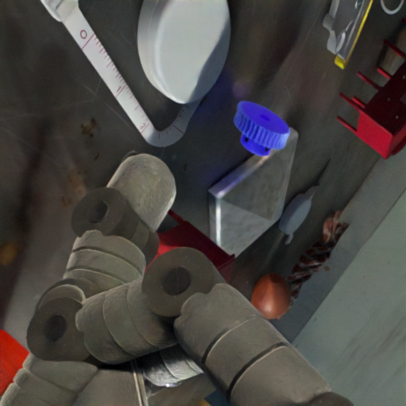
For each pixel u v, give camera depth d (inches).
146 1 6.08
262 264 20.18
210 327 3.91
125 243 5.57
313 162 16.43
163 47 6.41
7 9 4.85
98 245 5.36
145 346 4.51
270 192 12.97
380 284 28.71
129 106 7.20
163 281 4.23
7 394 4.35
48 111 6.10
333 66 12.37
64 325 4.38
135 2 6.06
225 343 3.82
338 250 27.72
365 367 31.24
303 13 9.46
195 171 10.21
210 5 6.60
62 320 4.40
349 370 31.80
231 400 3.89
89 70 6.19
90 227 5.50
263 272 21.28
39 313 4.53
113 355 4.52
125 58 6.54
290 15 9.13
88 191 7.80
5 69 5.26
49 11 5.18
